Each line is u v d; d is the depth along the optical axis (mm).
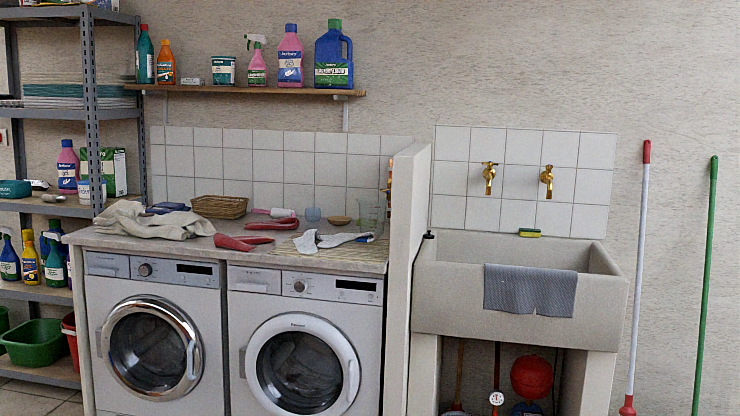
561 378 2544
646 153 2291
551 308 1955
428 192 2496
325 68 2358
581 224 2421
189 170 2731
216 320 2193
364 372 2112
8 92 2857
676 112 2267
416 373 2170
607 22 2254
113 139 2788
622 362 2508
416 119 2479
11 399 2647
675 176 2315
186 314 2224
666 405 2506
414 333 2140
